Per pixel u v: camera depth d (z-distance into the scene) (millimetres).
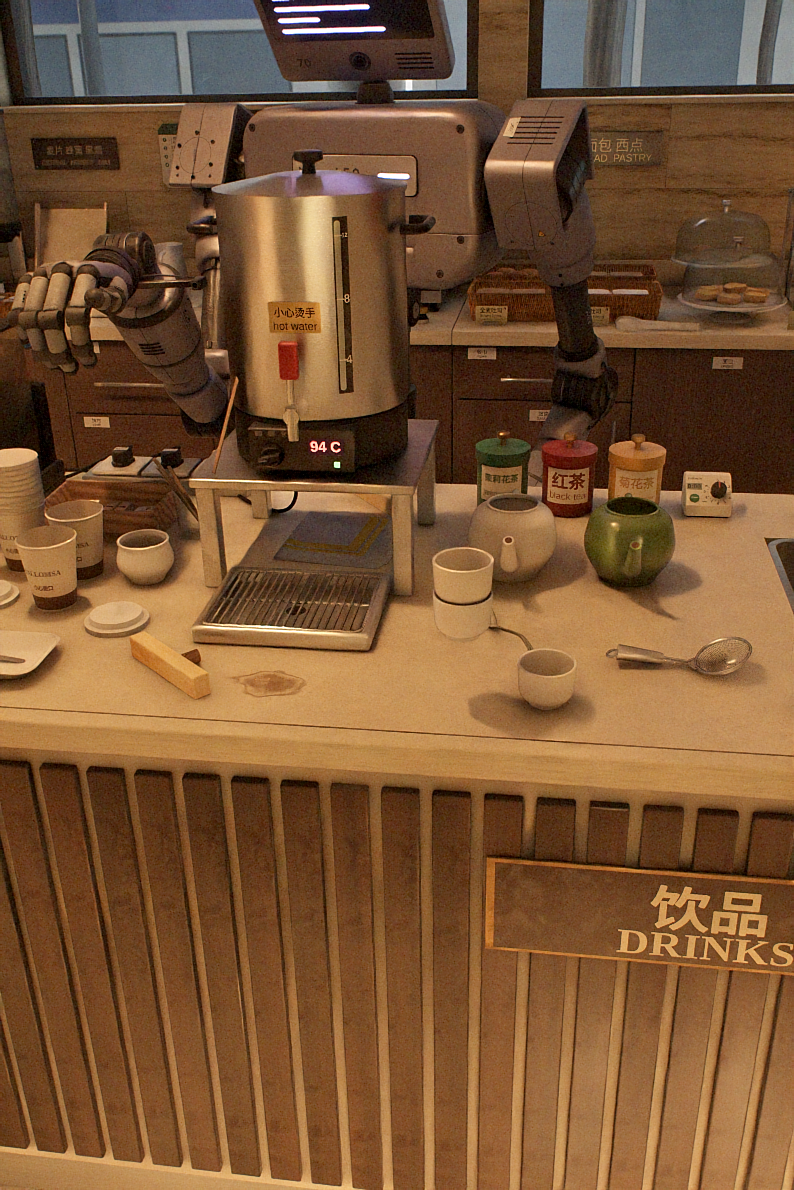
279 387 1517
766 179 3498
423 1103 1513
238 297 1499
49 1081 1597
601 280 3398
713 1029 1394
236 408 1606
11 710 1335
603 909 1313
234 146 2219
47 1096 1610
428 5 1895
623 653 1390
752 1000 1346
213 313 2261
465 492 1970
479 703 1329
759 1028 1364
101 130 3721
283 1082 1527
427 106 2026
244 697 1352
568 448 1836
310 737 1270
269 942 1418
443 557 1291
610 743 1247
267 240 1434
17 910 1476
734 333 3029
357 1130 1547
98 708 1336
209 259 2274
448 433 3275
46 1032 1572
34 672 1418
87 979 1494
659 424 3173
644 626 1499
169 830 1361
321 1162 1587
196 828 1354
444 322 3223
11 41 3725
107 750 1314
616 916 1315
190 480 1559
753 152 3470
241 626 1471
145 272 1824
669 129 3475
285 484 1541
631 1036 1399
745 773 1203
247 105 3604
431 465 1791
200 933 1447
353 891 1361
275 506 1926
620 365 3117
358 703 1335
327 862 1365
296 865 1356
